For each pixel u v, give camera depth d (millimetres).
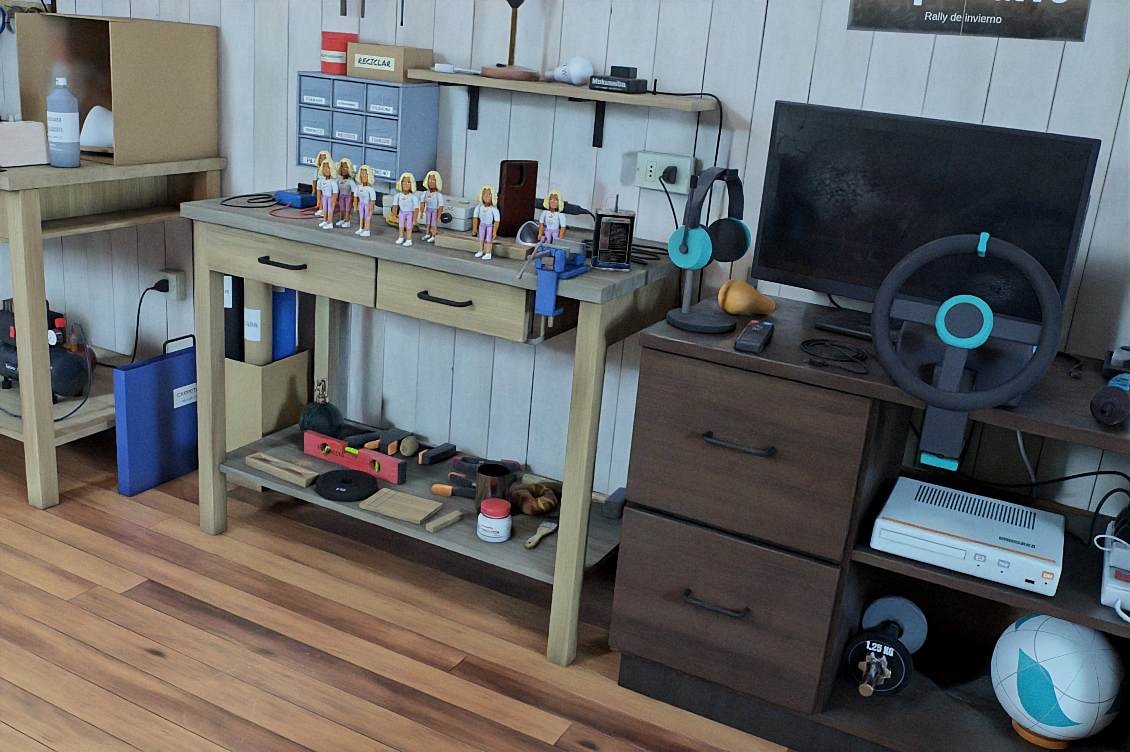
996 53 1916
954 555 1698
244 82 2734
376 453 2459
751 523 1814
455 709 1944
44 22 2629
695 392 1805
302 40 2618
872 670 1874
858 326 1924
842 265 1943
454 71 2277
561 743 1878
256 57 2696
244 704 1902
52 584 2224
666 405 1836
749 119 2154
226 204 2261
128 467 2617
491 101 2415
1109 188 1883
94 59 2784
